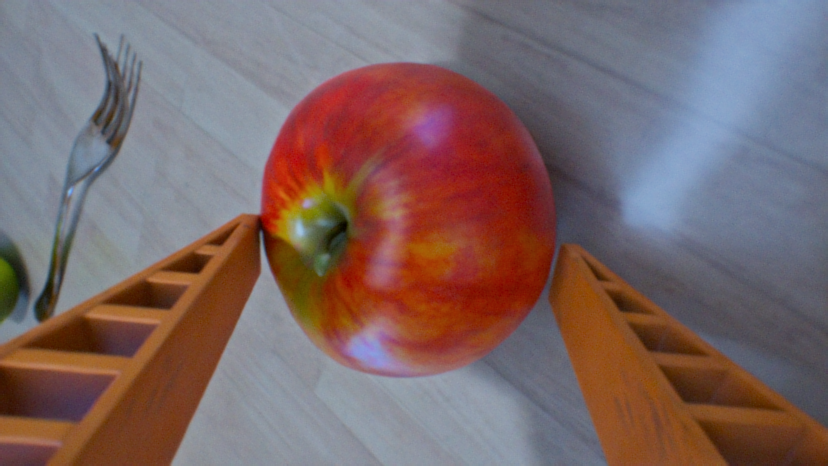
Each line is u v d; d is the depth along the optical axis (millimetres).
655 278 123
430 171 92
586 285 104
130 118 248
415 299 92
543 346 141
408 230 91
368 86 101
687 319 120
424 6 150
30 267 338
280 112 189
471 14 142
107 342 79
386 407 176
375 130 95
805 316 107
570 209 133
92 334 78
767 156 108
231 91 204
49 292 316
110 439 60
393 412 174
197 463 248
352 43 167
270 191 111
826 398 107
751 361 114
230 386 225
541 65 133
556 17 129
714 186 114
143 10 232
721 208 114
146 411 68
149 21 230
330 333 101
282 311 201
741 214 112
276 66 188
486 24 140
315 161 100
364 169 94
